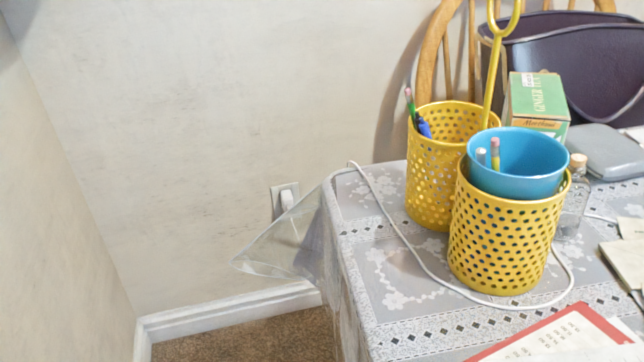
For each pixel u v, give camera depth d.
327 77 1.065
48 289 0.829
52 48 0.907
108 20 0.901
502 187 0.426
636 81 0.863
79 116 0.990
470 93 1.042
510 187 0.423
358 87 1.096
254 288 1.383
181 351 1.366
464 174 0.504
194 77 0.998
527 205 0.421
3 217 0.725
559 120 0.591
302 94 1.074
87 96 0.971
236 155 1.124
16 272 0.732
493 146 0.413
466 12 1.054
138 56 0.949
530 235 0.443
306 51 1.021
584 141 0.666
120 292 1.233
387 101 1.134
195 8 0.923
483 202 0.438
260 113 1.077
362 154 1.204
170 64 0.972
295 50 1.014
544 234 0.449
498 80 0.856
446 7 0.942
